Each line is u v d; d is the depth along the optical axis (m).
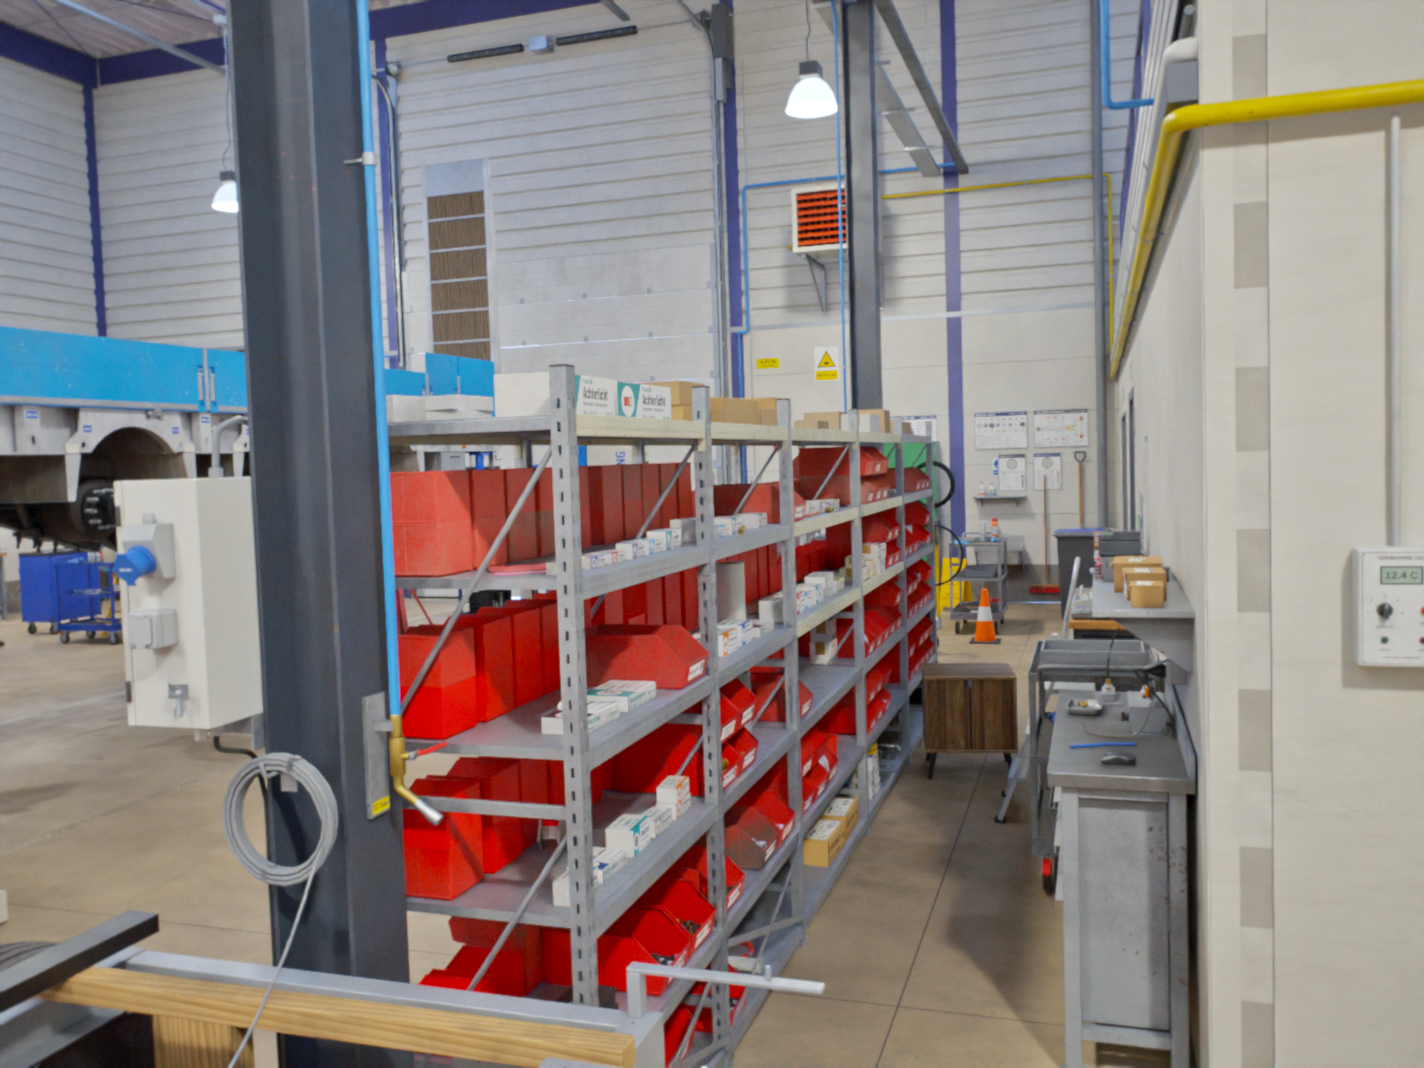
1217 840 2.987
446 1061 2.766
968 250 13.962
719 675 3.497
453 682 2.764
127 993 2.257
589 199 15.427
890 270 14.254
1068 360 13.671
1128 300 6.269
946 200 13.995
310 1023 2.131
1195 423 3.151
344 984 2.359
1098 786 3.311
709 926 3.424
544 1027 2.036
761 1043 3.668
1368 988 2.898
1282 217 2.856
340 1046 2.606
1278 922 2.953
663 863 3.025
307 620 2.566
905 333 14.242
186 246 17.489
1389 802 2.859
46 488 6.759
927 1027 3.735
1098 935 3.408
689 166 14.972
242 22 2.455
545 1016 2.195
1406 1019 2.875
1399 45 2.757
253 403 2.470
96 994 2.280
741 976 2.113
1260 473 2.905
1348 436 2.839
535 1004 2.244
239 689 2.438
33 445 6.428
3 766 7.563
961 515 14.160
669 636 3.456
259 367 2.489
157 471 7.581
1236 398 2.912
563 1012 2.208
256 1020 2.127
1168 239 4.158
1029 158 13.683
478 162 11.408
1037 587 13.935
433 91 16.061
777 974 4.069
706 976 2.118
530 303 15.720
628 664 3.279
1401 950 2.870
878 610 6.673
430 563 2.702
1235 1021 2.999
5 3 15.876
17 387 6.301
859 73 8.490
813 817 4.606
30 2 15.667
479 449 11.250
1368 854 2.880
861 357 8.608
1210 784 2.984
